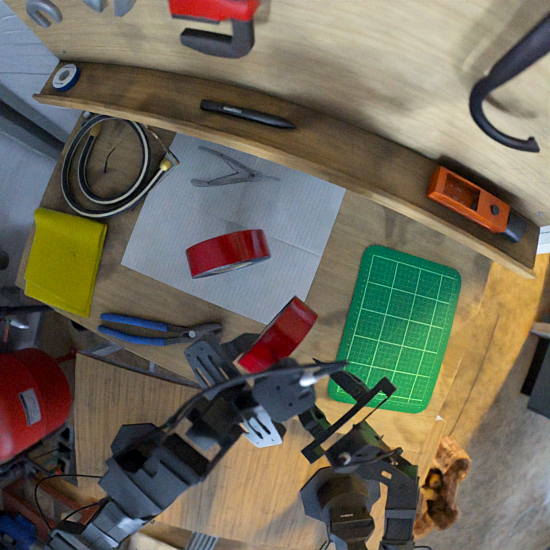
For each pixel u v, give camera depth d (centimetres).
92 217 58.6
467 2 14.3
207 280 59.1
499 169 33.3
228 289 59.0
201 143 59.9
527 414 139.8
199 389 71.4
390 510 31.6
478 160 34.3
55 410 105.8
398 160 40.5
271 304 58.7
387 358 57.8
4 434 74.5
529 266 39.7
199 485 70.5
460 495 139.0
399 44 22.6
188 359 35.5
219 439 27.7
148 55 37.6
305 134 40.8
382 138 40.7
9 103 71.9
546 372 124.9
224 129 41.1
